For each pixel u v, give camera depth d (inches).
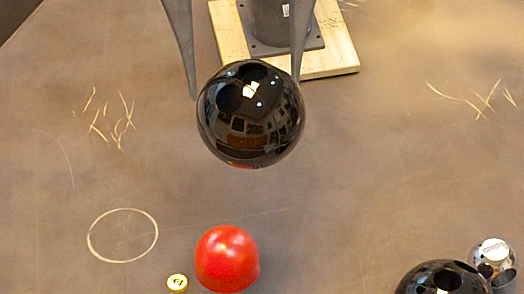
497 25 49.59
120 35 49.85
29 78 48.09
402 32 49.45
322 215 42.40
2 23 88.34
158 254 41.35
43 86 47.72
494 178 43.43
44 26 50.42
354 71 47.49
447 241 41.38
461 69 47.71
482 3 50.65
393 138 45.05
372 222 42.10
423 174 43.68
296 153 44.63
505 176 43.49
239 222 42.28
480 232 41.62
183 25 34.23
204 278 39.94
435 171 43.77
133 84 47.65
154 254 41.35
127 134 45.62
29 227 42.41
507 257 38.76
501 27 49.49
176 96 47.07
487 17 49.98
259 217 42.42
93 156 44.84
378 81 47.35
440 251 41.07
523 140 44.77
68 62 48.72
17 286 40.53
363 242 41.46
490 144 44.67
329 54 47.73
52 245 41.78
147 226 42.28
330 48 47.99
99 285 40.45
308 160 44.36
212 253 39.45
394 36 49.28
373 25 49.83
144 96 47.12
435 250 41.11
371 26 49.78
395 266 40.66
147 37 49.70
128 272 40.82
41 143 45.41
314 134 45.32
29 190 43.69
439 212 42.34
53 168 44.45
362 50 48.71
